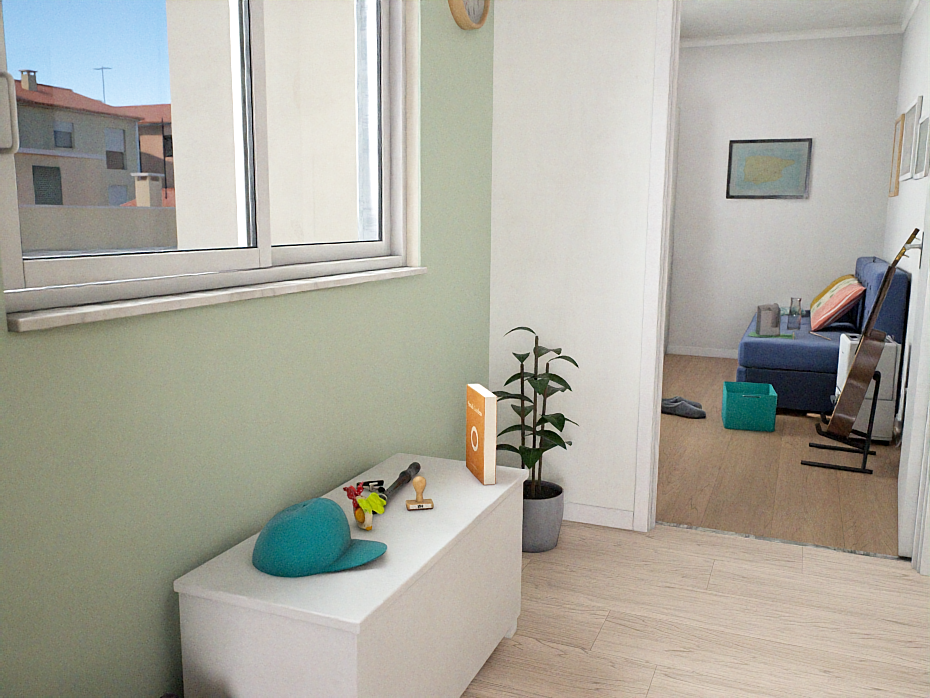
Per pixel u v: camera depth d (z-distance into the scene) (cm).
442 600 170.1
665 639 219.6
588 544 282.7
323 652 139.3
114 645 143.6
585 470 300.3
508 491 201.5
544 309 297.0
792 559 272.0
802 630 225.2
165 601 154.8
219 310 163.1
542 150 288.3
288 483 190.1
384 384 231.1
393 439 238.8
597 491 299.8
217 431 165.2
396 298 234.1
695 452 394.6
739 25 588.2
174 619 157.5
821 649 215.3
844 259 618.5
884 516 312.1
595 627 225.7
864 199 607.2
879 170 600.6
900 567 266.6
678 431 433.0
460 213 272.7
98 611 139.7
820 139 612.3
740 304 652.1
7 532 122.2
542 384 259.6
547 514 271.2
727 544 283.9
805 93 611.5
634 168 277.1
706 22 580.2
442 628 171.2
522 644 216.4
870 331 368.5
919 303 301.3
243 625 145.3
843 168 609.4
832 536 292.0
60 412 129.4
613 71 274.9
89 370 134.2
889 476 360.7
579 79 279.6
